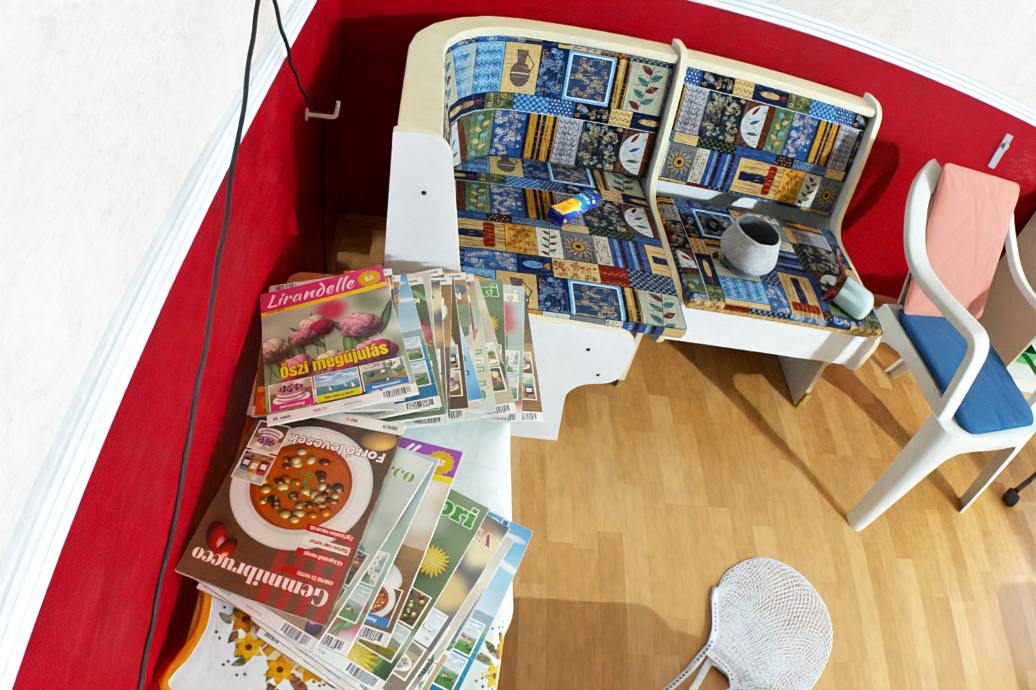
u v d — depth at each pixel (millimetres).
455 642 689
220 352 849
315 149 1420
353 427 831
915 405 1530
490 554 753
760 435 1506
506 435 888
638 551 1323
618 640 1191
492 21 1340
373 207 2031
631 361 1569
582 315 1218
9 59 312
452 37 1266
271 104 947
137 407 581
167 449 678
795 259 1319
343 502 758
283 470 811
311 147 1363
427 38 1256
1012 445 997
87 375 466
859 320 1189
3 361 357
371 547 721
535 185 1490
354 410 844
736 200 1590
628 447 1509
